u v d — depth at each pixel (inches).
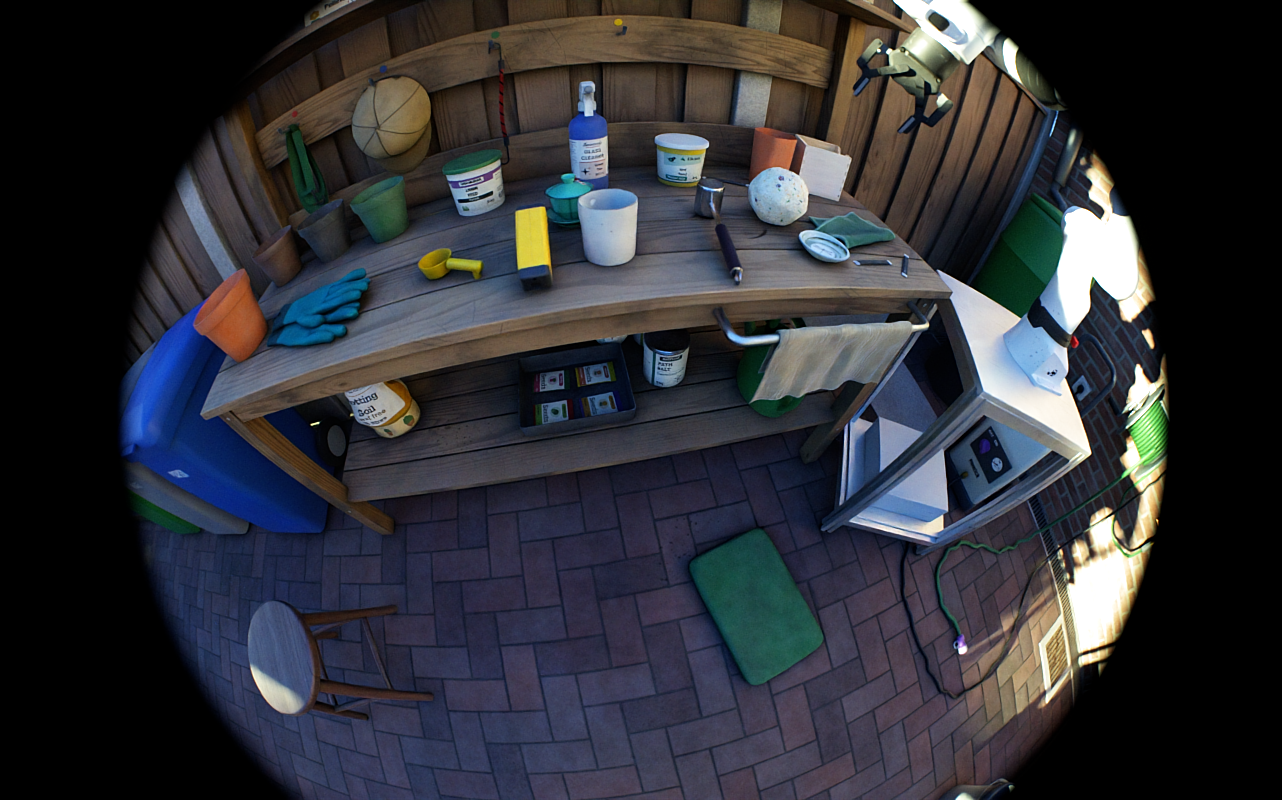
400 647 32.71
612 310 18.94
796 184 20.80
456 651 33.63
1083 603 26.35
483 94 22.22
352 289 17.97
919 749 24.02
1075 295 12.57
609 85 24.22
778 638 34.78
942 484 35.76
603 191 18.88
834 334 20.82
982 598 34.93
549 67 21.50
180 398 14.73
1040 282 28.36
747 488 46.54
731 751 28.17
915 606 36.14
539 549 41.58
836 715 29.44
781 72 22.71
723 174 30.25
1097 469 28.56
